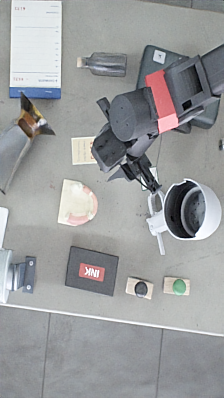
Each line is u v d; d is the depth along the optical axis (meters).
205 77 0.928
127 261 1.248
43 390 2.136
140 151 1.063
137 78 1.241
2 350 2.139
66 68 1.267
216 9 2.224
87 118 1.262
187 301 1.247
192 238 1.168
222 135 1.267
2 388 2.131
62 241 1.247
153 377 2.147
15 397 2.131
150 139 1.040
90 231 1.250
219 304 1.248
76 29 1.272
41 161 1.255
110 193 1.255
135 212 1.254
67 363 2.142
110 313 1.242
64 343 2.146
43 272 1.243
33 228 1.247
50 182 1.253
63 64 1.267
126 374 2.145
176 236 1.173
